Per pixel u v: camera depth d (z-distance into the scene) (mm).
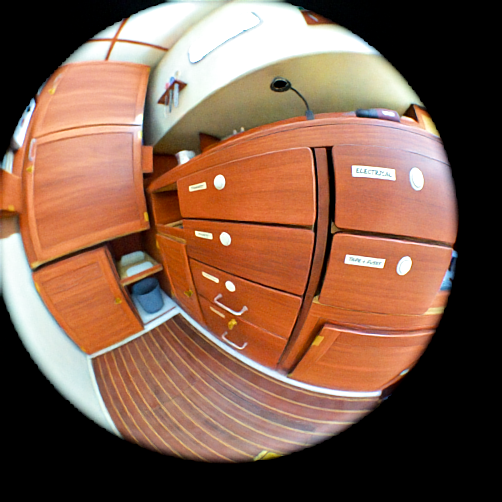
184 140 918
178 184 403
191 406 212
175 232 536
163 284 957
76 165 321
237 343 439
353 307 147
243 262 303
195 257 441
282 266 239
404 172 59
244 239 285
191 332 659
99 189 445
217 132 860
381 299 106
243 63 253
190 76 390
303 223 195
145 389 246
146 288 922
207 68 327
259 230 255
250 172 234
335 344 172
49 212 241
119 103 377
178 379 349
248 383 333
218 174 286
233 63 268
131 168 556
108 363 303
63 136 205
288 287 239
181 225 784
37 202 174
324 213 181
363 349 115
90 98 226
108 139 415
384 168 84
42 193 193
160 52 294
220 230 327
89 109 258
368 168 103
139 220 631
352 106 301
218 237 338
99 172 427
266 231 245
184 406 207
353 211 136
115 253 879
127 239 961
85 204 398
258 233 258
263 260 265
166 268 706
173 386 304
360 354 117
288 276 234
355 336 136
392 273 94
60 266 281
